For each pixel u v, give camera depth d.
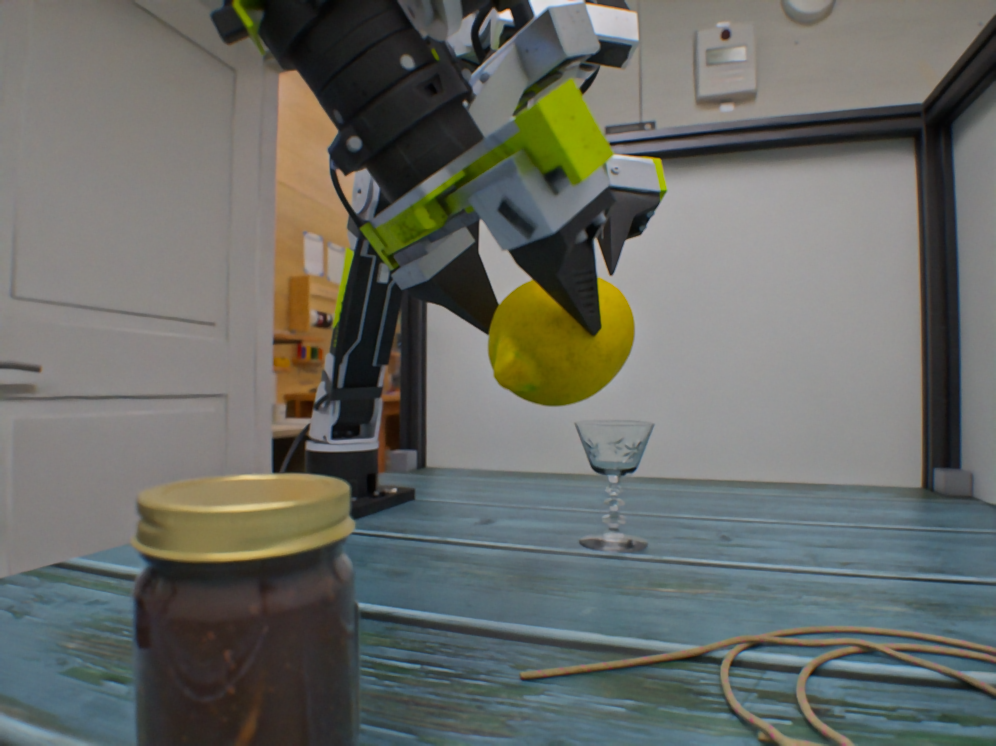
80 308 1.263
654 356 1.003
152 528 0.169
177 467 1.508
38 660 0.306
